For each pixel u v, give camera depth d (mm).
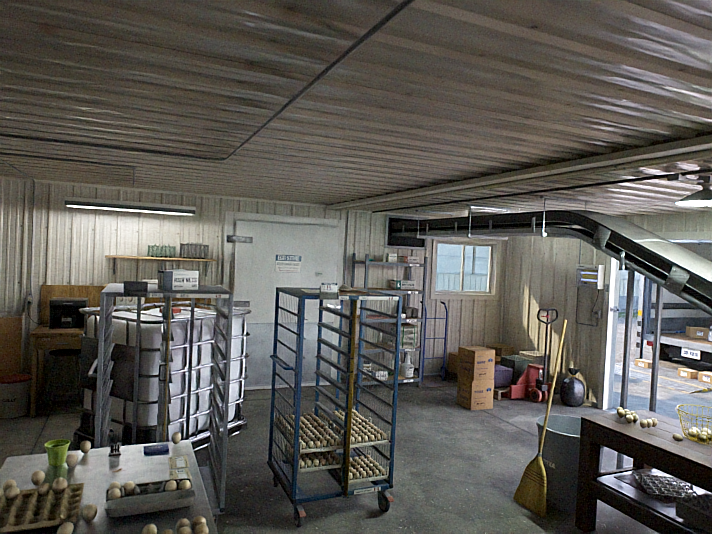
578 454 3659
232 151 3340
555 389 6987
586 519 3446
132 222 5951
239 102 2221
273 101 2209
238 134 2892
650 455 3038
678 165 3029
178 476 2085
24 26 1516
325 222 6872
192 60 1713
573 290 6907
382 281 7275
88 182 5634
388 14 1292
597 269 6413
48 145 3507
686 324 10045
